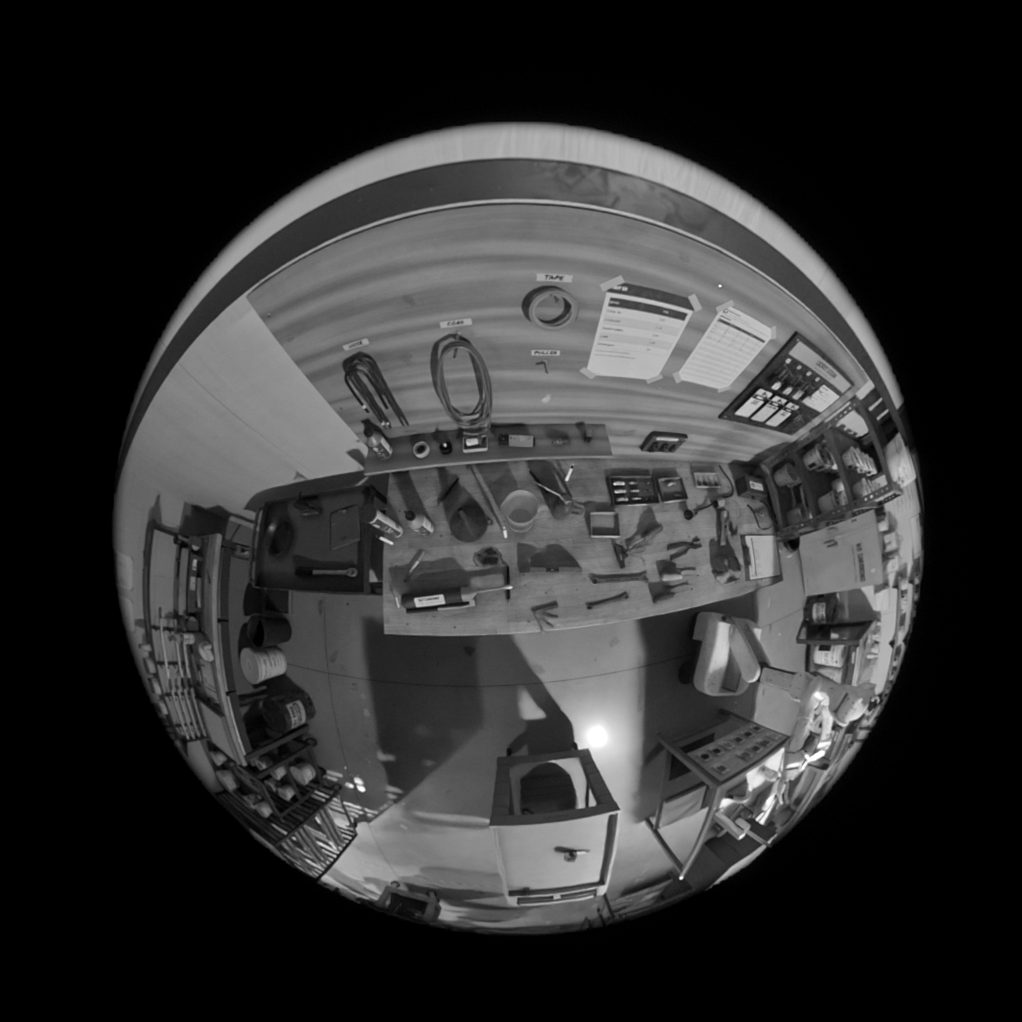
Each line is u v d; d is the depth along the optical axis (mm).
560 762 1298
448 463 793
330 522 1042
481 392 667
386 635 1712
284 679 1546
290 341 355
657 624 1752
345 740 1450
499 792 968
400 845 1119
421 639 1715
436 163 112
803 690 627
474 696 1618
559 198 139
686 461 1094
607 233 245
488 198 139
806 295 133
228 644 930
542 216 224
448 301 385
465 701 1606
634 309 404
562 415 791
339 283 278
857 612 1113
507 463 1069
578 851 666
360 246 221
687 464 1090
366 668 1638
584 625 911
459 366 565
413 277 317
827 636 1441
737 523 1019
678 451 1013
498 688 1637
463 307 404
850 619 1201
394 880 845
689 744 1306
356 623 1725
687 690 1604
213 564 920
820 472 882
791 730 1344
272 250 98
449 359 538
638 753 1474
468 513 926
